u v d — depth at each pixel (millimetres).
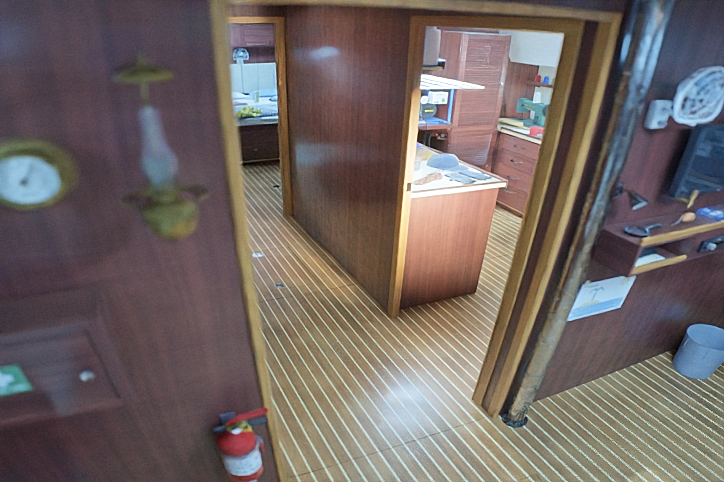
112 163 883
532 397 1929
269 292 3014
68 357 912
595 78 1222
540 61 3806
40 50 730
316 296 2986
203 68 851
